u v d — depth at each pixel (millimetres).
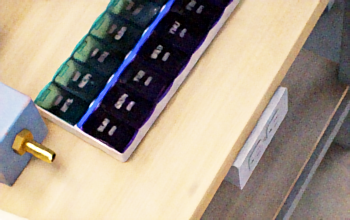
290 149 1624
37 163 946
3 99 895
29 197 931
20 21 1020
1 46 1009
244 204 1590
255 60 971
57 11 1021
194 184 919
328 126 1655
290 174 1605
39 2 1028
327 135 1648
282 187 1596
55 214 921
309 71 1684
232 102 953
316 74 1680
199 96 960
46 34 1010
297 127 1640
